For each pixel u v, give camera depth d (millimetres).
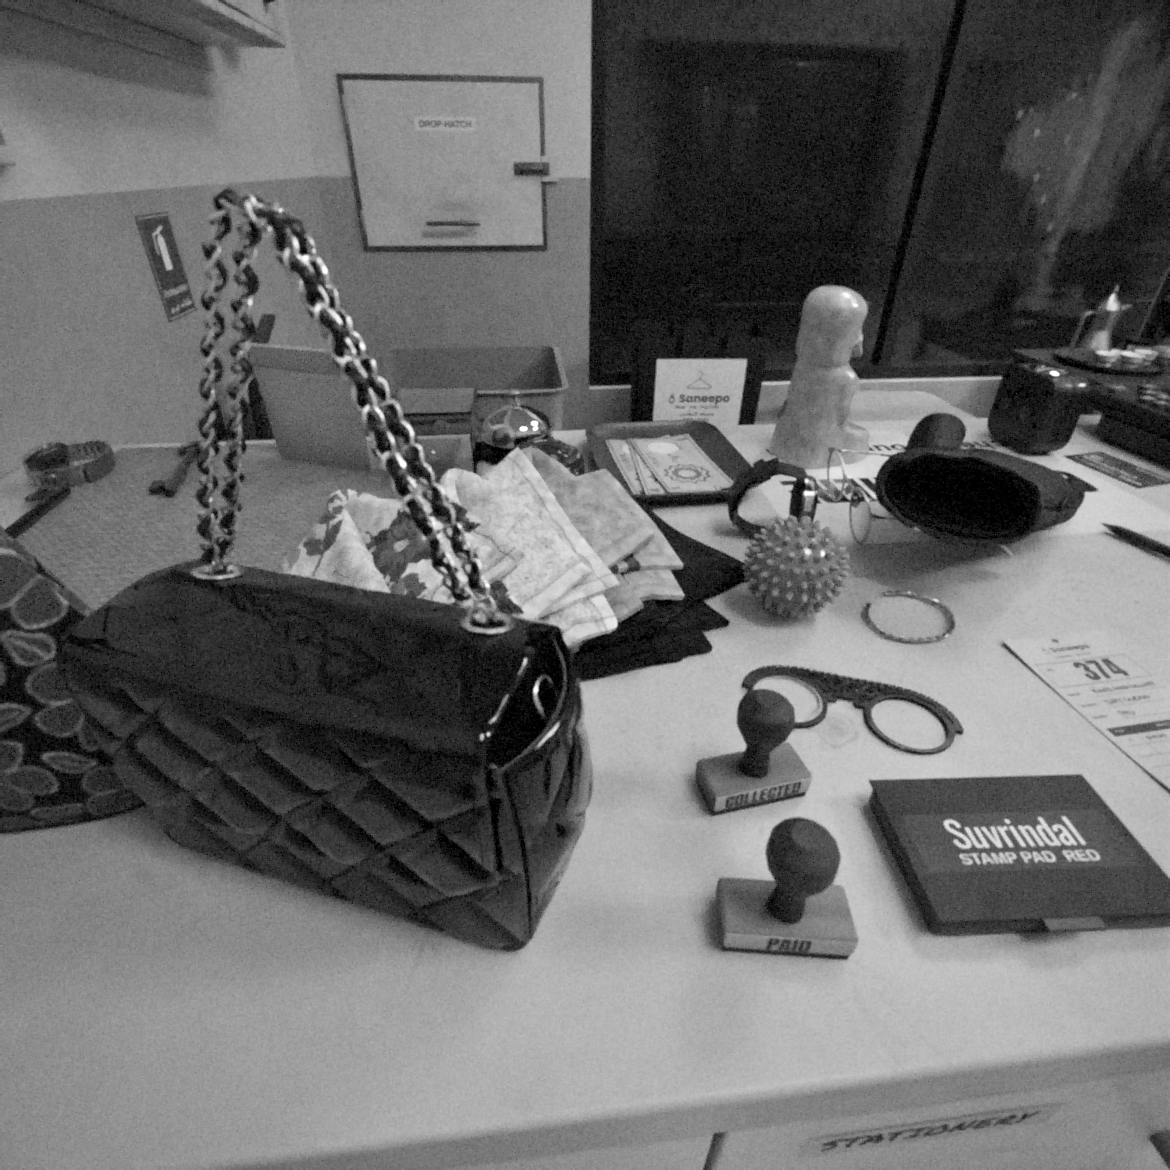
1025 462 470
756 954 256
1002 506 549
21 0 680
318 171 1741
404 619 229
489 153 1750
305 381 602
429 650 216
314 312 178
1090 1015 238
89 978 246
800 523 420
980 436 747
